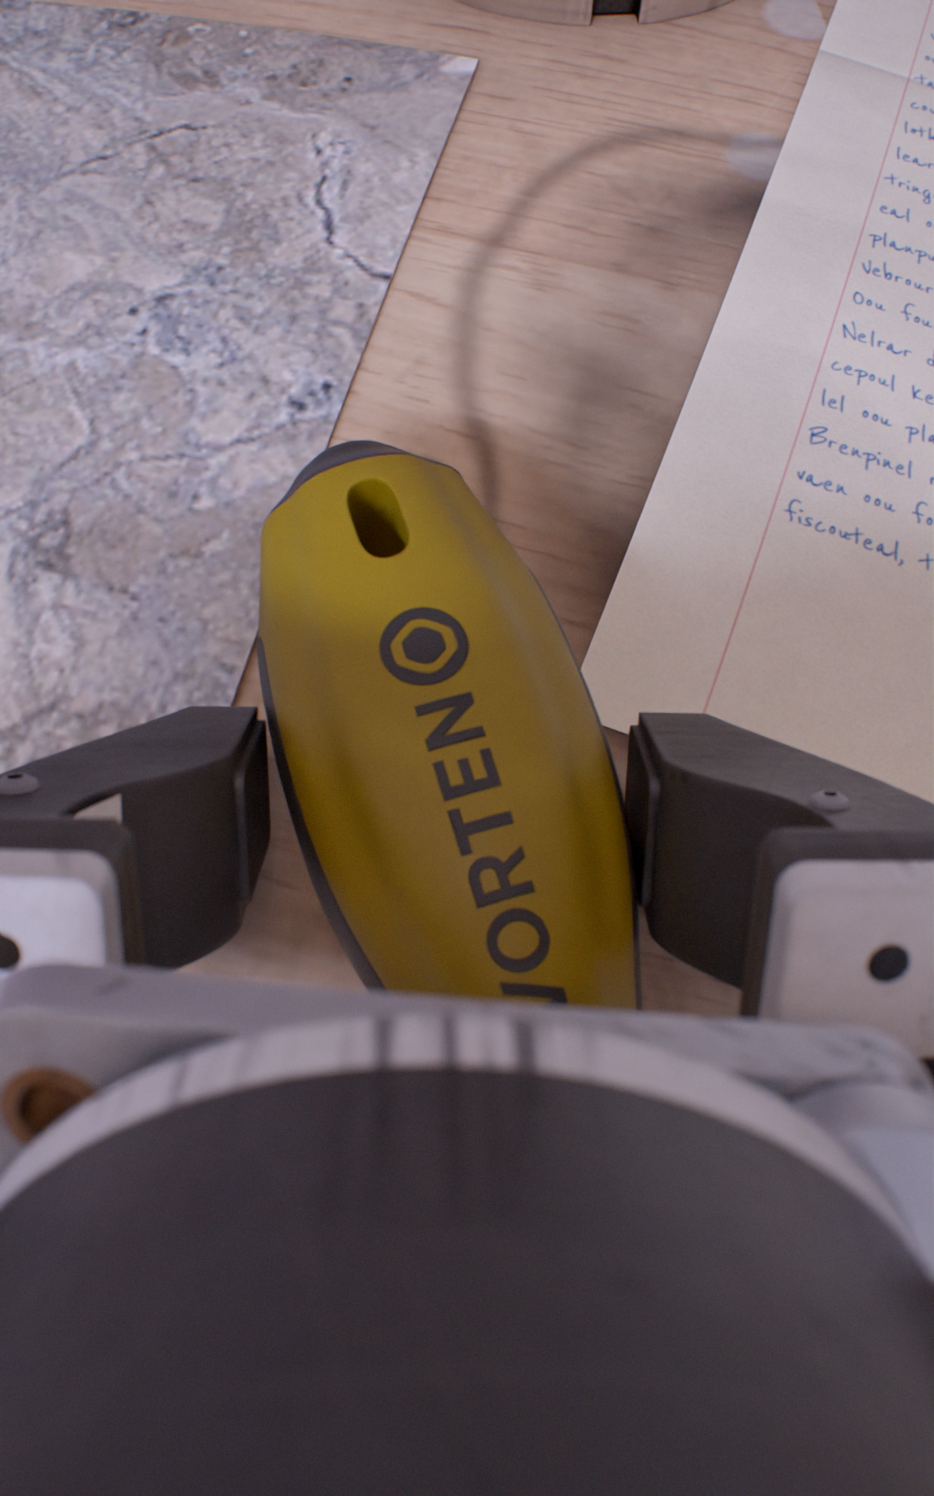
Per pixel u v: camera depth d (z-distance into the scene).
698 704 0.178
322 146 0.215
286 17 0.230
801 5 0.233
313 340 0.199
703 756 0.138
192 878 0.135
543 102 0.221
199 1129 0.052
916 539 0.188
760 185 0.213
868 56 0.227
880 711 0.178
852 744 0.176
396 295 0.204
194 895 0.135
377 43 0.225
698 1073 0.058
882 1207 0.058
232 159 0.214
